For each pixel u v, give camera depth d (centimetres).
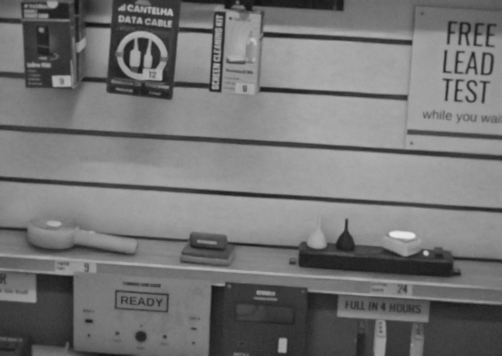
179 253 237.6
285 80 233.7
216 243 233.4
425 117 233.0
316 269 232.7
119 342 235.9
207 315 233.0
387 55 230.9
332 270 232.6
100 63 235.5
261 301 231.4
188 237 243.9
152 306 233.2
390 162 236.5
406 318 233.3
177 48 233.5
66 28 219.8
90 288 233.3
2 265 234.1
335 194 239.1
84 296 233.8
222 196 241.0
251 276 230.8
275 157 238.0
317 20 230.1
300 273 230.6
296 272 230.9
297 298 230.6
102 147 240.1
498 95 230.8
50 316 238.8
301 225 241.4
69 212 244.3
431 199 238.0
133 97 236.8
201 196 241.3
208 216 242.3
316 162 237.7
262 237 242.7
